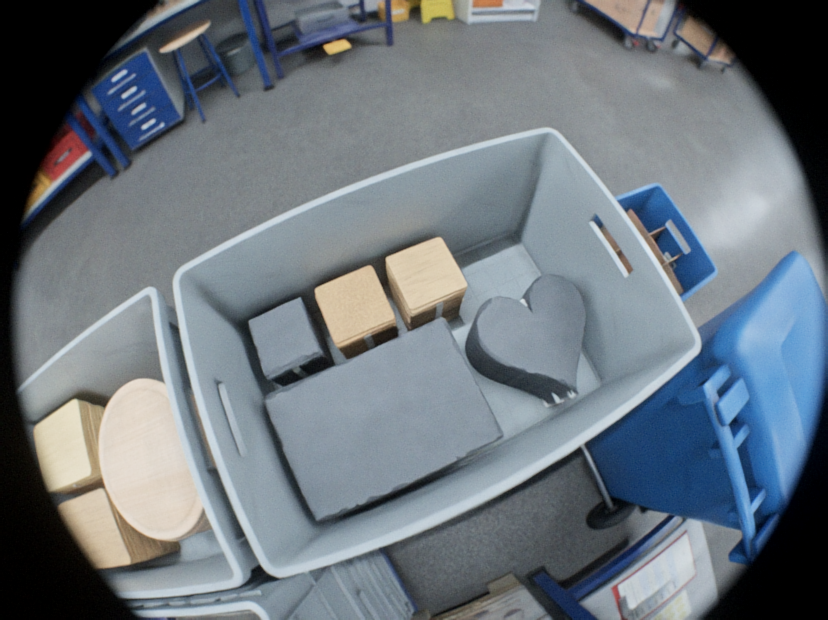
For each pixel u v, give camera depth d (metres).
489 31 2.094
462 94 1.778
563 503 1.125
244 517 0.318
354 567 0.672
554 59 1.986
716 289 1.414
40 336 1.281
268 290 0.558
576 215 0.546
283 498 0.442
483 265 0.756
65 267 1.432
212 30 1.657
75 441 0.413
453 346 0.543
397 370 0.531
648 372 0.451
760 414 0.358
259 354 0.545
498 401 0.667
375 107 1.729
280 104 1.764
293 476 0.527
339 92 1.784
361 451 0.492
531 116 1.731
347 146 1.627
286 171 1.578
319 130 1.671
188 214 1.510
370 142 1.635
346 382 0.524
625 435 0.830
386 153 1.609
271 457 0.480
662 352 0.465
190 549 0.544
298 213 0.437
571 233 0.582
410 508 0.417
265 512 0.367
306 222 0.460
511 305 0.578
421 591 1.020
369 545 0.315
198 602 0.307
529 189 0.635
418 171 0.470
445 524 1.108
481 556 1.067
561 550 1.064
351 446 0.494
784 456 0.317
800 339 0.369
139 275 1.403
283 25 1.848
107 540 0.378
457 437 0.500
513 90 1.811
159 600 0.332
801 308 0.389
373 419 0.507
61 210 1.596
